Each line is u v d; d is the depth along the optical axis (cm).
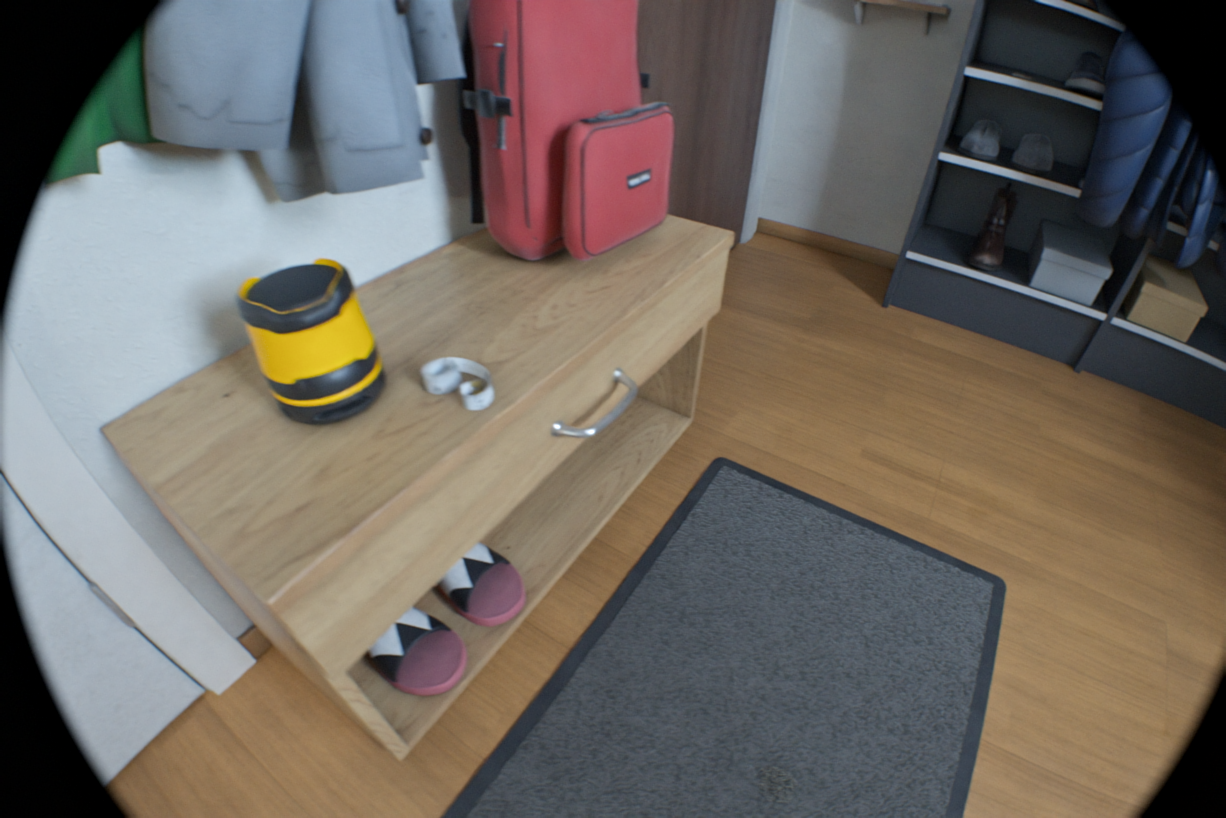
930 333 154.8
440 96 71.2
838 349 146.5
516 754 70.7
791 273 179.3
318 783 66.4
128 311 49.3
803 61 163.3
